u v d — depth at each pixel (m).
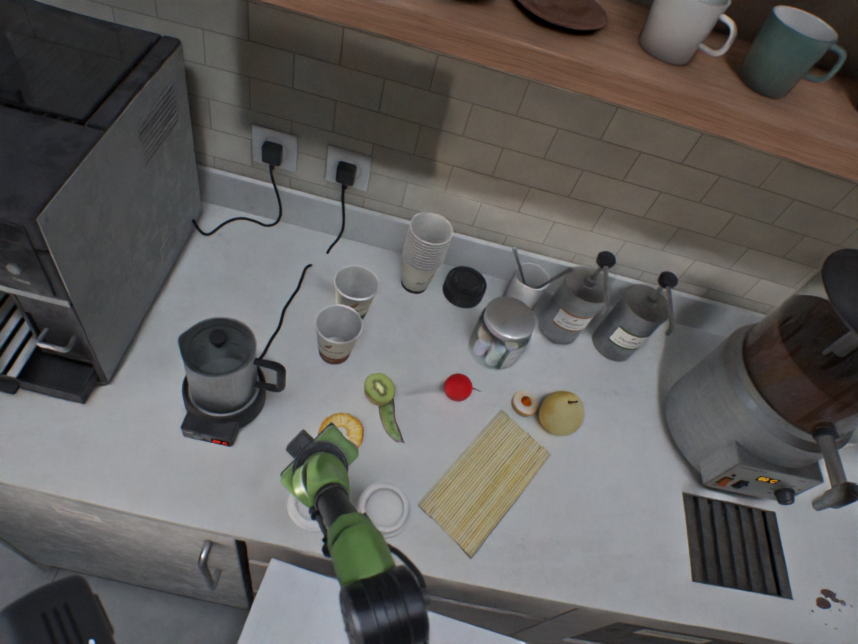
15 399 0.875
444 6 0.649
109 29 0.834
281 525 0.858
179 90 0.897
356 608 0.455
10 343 0.873
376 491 0.907
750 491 1.007
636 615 0.896
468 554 0.890
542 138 0.976
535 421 1.061
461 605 1.089
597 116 0.930
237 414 0.891
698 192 1.018
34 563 1.448
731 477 0.973
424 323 1.136
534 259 1.190
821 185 0.966
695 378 1.047
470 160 1.031
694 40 0.665
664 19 0.659
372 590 0.468
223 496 0.864
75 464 0.842
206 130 1.060
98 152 0.708
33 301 0.762
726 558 0.984
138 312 0.958
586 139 0.966
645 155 0.974
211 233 1.141
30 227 0.623
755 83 0.700
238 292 1.082
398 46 0.883
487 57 0.659
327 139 1.039
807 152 0.692
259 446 0.920
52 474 0.826
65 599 0.448
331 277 1.152
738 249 1.108
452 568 0.877
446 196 1.104
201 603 1.566
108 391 0.918
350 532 0.520
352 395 1.009
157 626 1.509
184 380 0.906
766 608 0.946
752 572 0.979
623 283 1.211
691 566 0.962
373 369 1.049
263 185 1.134
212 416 0.880
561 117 0.940
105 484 0.836
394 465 0.951
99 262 0.783
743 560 1.009
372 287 1.078
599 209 1.079
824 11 0.760
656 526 0.992
